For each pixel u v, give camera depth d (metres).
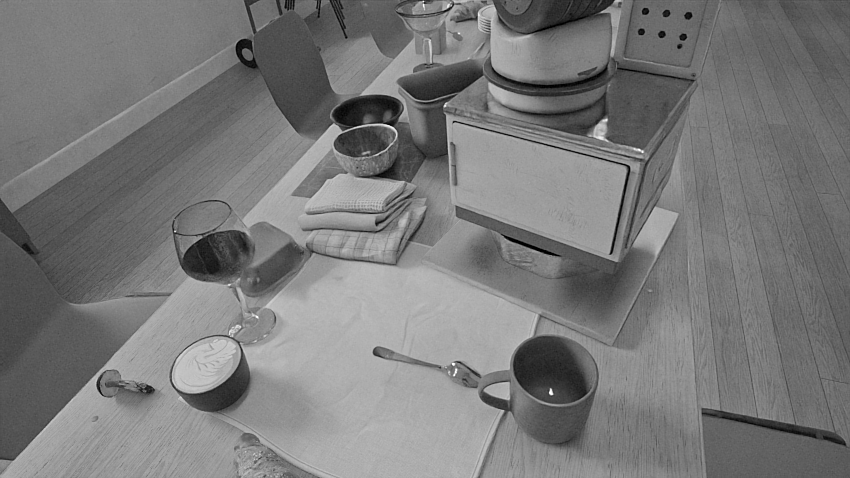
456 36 1.530
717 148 2.249
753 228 1.832
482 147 0.641
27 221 2.271
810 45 3.003
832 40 3.031
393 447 0.561
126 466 0.572
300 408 0.609
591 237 0.619
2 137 2.267
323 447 0.568
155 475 0.561
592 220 0.604
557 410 0.489
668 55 0.635
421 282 0.754
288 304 0.743
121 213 2.256
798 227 1.816
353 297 0.742
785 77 2.716
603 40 0.582
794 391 1.337
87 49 2.575
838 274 1.632
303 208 0.929
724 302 1.584
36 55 2.350
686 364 0.612
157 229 2.140
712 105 2.550
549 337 0.552
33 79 2.354
